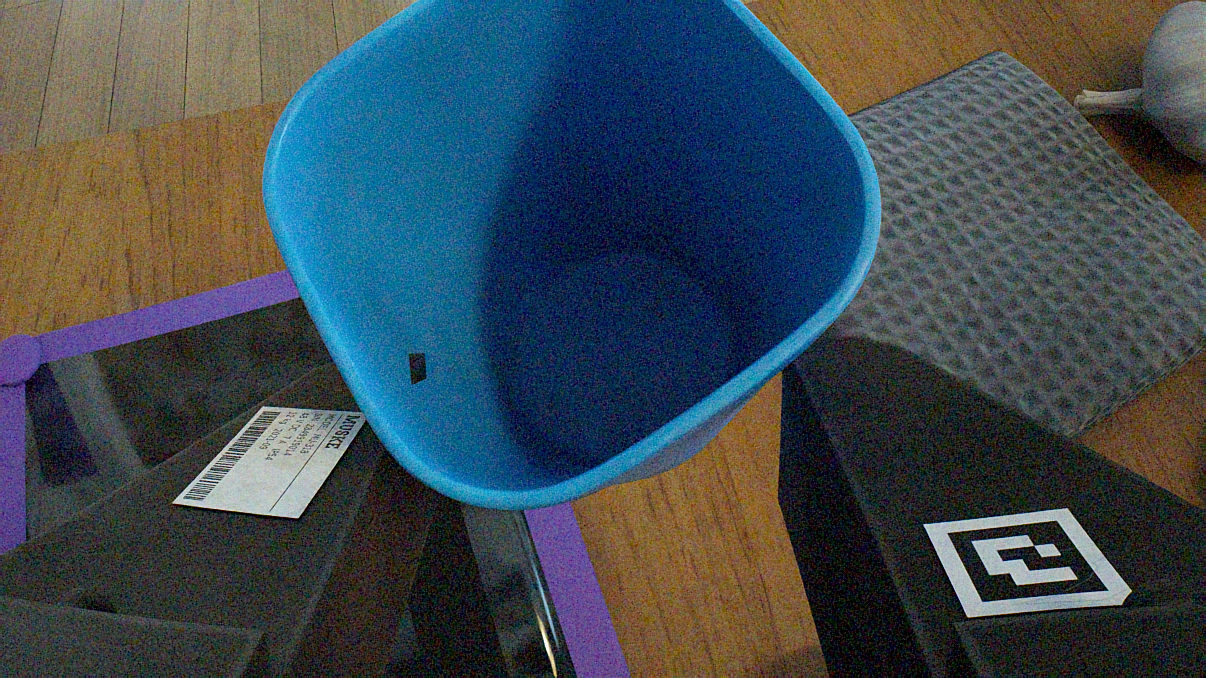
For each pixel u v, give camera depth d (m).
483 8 0.134
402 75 0.136
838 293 0.091
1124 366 0.230
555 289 0.197
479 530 0.262
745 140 0.128
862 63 0.372
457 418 0.133
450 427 0.125
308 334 0.326
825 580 0.089
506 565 0.253
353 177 0.141
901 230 0.294
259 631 0.065
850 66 0.372
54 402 0.325
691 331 0.182
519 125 0.156
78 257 0.392
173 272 0.377
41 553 0.089
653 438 0.090
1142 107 0.302
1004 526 0.068
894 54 0.371
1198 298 0.236
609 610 0.249
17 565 0.086
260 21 1.642
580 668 0.226
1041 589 0.059
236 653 0.063
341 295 0.122
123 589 0.082
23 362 0.338
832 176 0.105
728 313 0.177
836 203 0.105
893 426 0.091
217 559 0.086
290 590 0.080
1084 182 0.288
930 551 0.068
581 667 0.226
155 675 0.060
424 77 0.138
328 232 0.133
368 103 0.136
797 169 0.116
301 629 0.074
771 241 0.136
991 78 0.336
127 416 0.316
